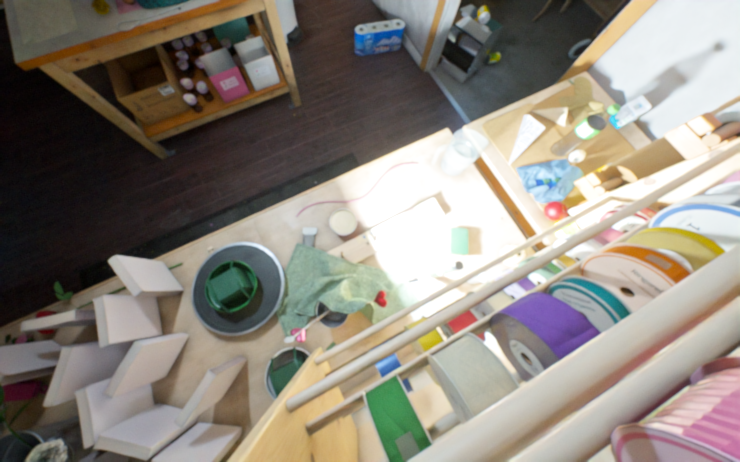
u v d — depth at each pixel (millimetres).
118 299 714
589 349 101
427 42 2077
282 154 2033
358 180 996
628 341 99
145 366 687
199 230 1840
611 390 128
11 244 1783
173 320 839
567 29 2491
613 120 1093
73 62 1256
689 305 102
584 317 244
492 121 1084
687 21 895
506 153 1042
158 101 1680
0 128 2033
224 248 867
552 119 1074
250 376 800
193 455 611
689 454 83
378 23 2187
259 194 1930
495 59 2292
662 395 120
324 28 2415
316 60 2305
